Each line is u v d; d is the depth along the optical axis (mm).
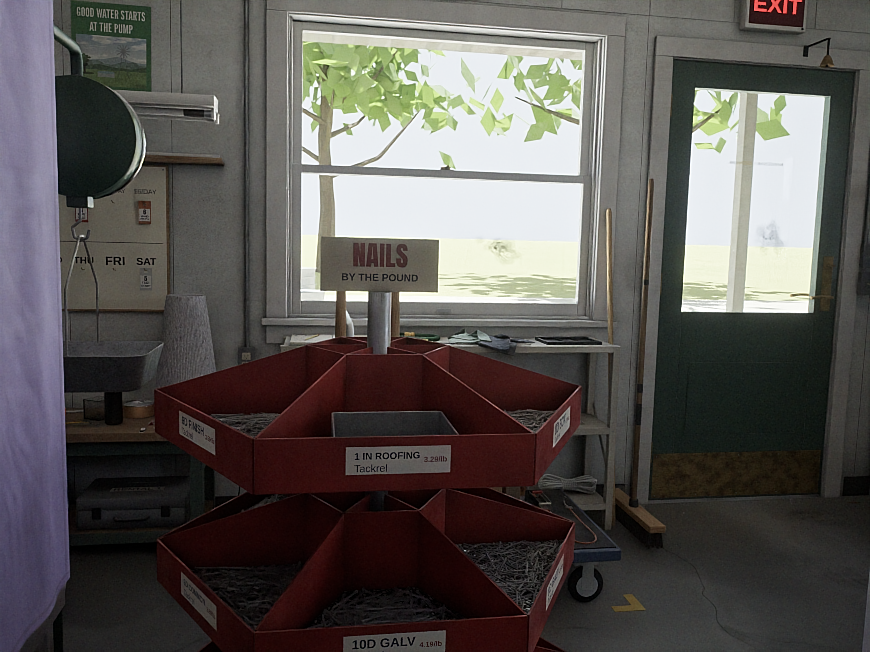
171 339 2827
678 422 3461
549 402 1431
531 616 1109
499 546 1411
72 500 3046
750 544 3017
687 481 3501
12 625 638
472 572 1186
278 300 3078
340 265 1336
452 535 1428
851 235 3479
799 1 3276
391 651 1063
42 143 702
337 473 1022
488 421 1139
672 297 3389
